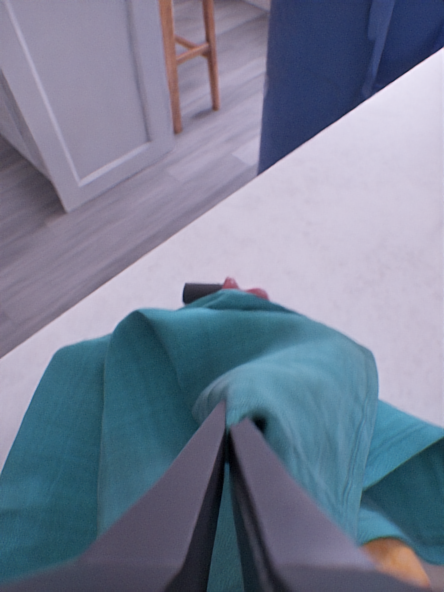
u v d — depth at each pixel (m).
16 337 1.193
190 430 0.173
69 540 0.155
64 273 1.325
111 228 1.437
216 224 0.249
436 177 0.278
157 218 1.468
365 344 0.206
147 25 1.216
